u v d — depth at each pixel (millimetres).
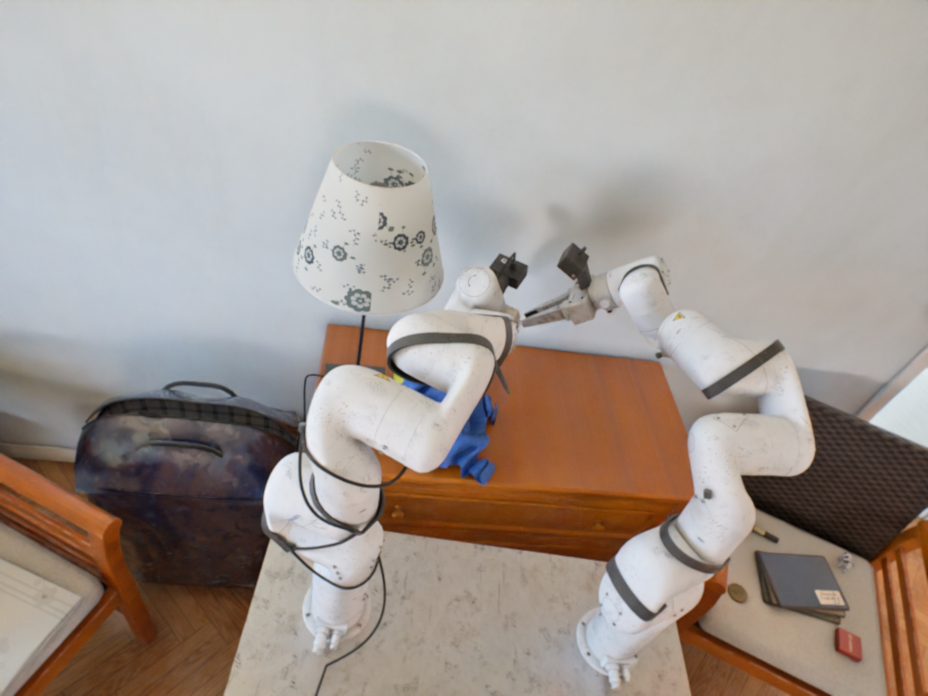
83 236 1307
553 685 1076
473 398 730
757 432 783
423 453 676
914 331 1605
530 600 1181
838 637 1469
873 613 1558
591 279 1198
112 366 1598
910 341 1633
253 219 1292
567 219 1319
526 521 1419
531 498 1346
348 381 702
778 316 1549
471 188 1256
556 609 1178
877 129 1192
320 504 765
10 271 1367
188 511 1389
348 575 883
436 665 1062
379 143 1022
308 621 1064
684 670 1141
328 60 1065
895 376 1732
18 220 1273
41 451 1841
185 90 1094
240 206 1268
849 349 1647
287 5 1001
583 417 1440
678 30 1049
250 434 1351
